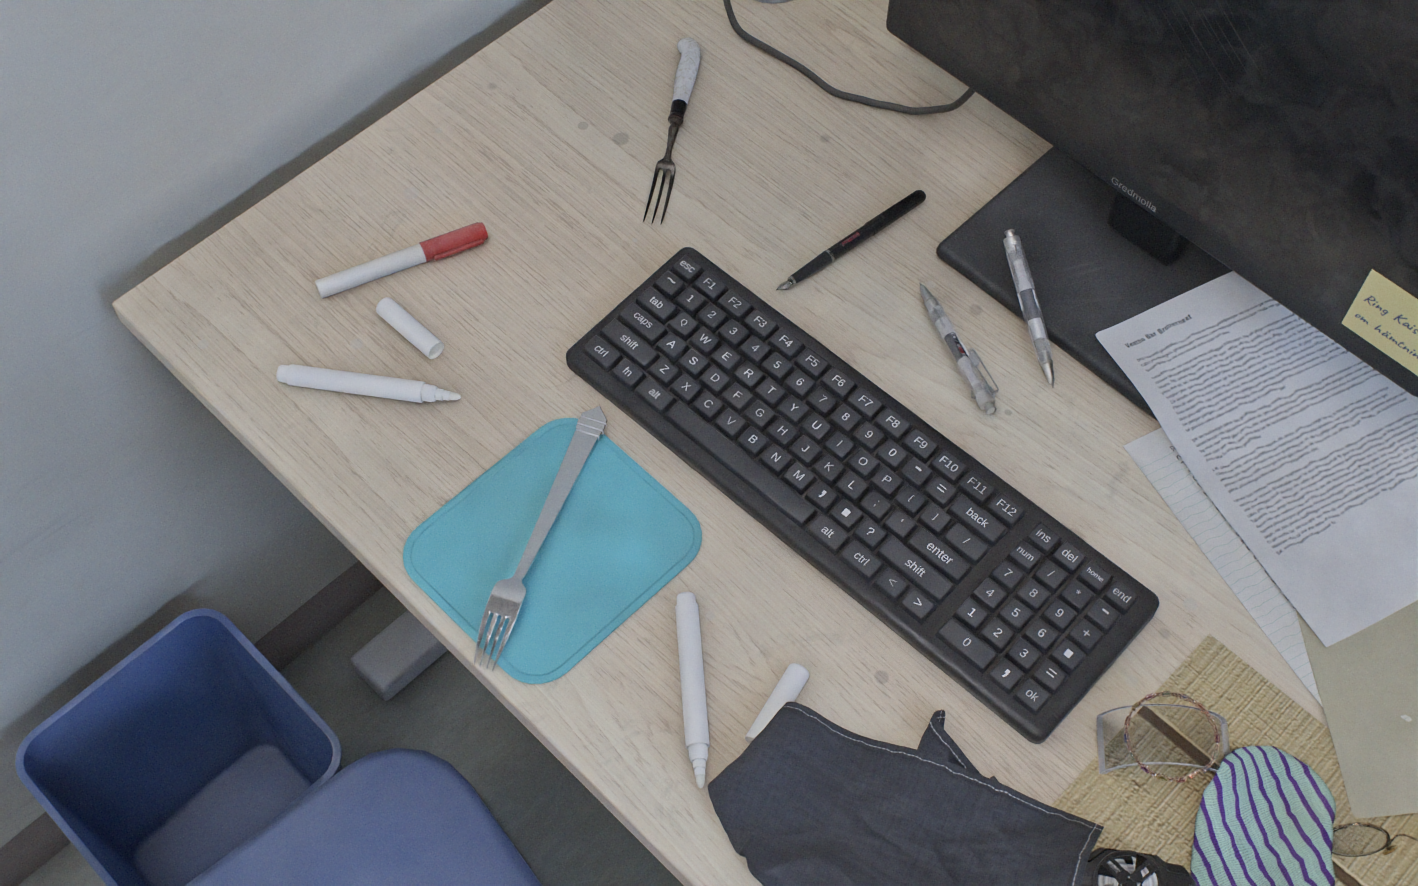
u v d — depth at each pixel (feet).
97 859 4.901
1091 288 4.180
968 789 3.511
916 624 3.704
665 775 3.567
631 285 4.233
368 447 3.983
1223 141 3.623
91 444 4.649
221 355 4.117
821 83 4.563
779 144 4.477
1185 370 4.050
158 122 4.076
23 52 3.653
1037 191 4.339
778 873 3.394
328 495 3.915
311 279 4.238
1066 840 3.417
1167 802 3.538
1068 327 4.118
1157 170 3.833
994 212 4.303
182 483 5.076
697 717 3.581
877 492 3.865
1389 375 3.699
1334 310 3.697
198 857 5.891
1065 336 4.105
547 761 6.089
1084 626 3.669
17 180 3.866
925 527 3.816
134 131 4.036
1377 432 4.011
